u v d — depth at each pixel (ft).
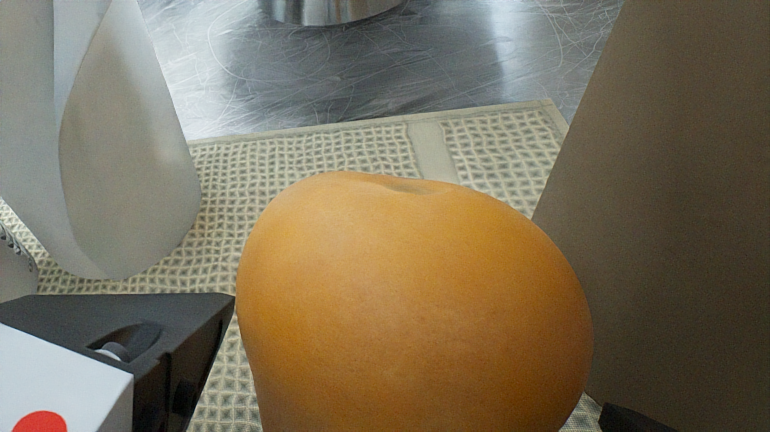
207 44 1.341
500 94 0.869
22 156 0.641
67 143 0.628
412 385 0.248
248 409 0.624
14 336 0.219
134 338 0.269
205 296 0.376
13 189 0.701
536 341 0.245
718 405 0.396
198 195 0.899
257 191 0.887
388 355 0.250
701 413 0.413
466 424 0.248
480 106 0.865
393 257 0.263
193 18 1.481
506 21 1.003
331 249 0.280
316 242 0.289
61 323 0.256
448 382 0.243
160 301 0.337
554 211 0.498
